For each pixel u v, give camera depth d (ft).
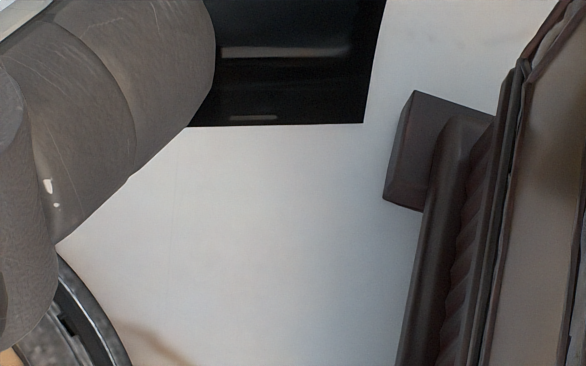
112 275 1.068
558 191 0.801
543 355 0.741
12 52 0.313
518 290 0.825
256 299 1.086
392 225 1.141
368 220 1.138
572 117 0.816
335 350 1.083
